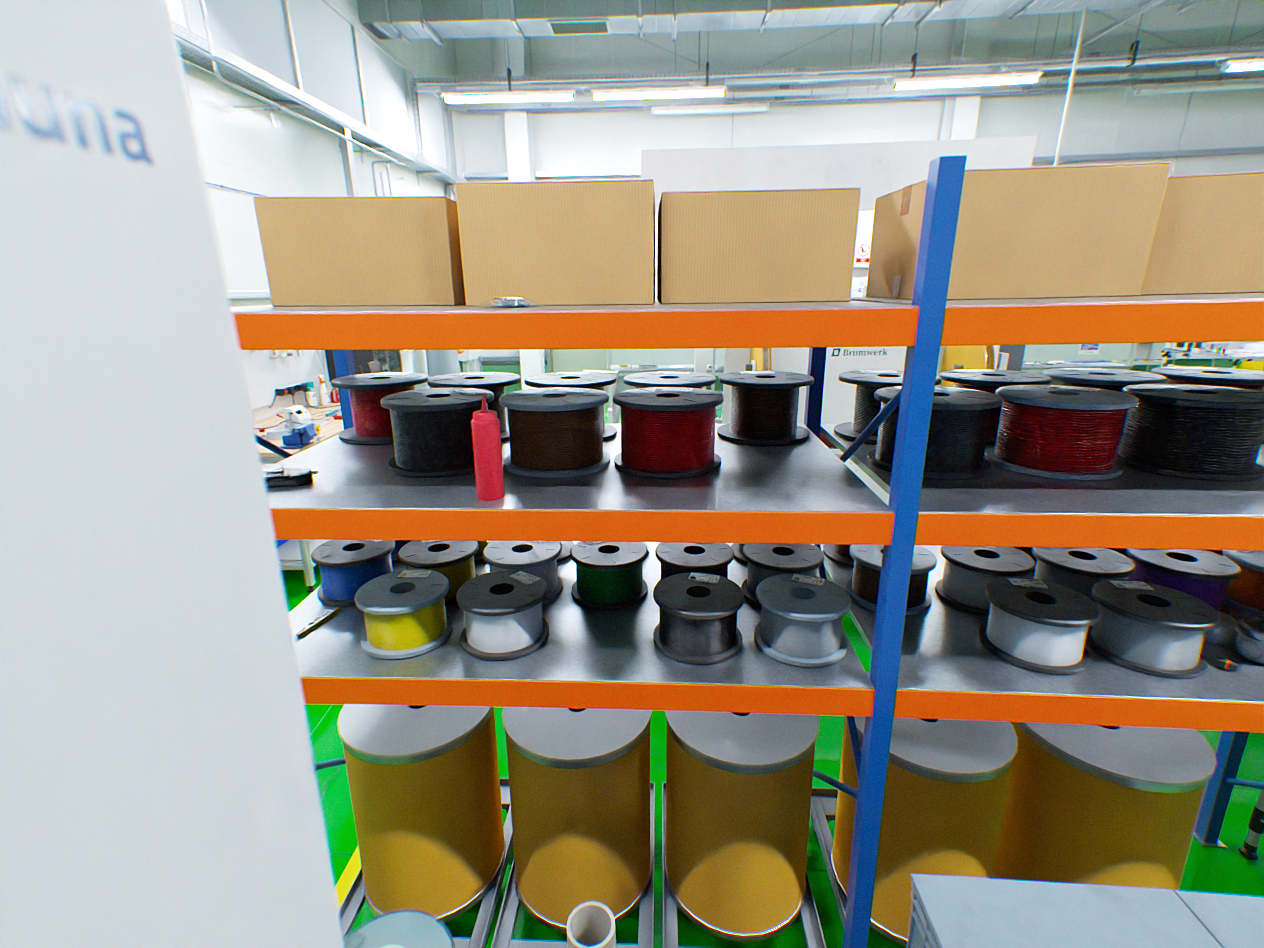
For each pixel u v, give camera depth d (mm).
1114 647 1332
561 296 1320
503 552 1597
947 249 1007
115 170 325
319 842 517
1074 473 1310
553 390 1496
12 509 274
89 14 313
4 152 273
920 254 1036
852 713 1262
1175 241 1271
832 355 3167
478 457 1195
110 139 322
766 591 1379
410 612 1350
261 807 442
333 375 5511
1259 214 1243
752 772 1526
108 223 320
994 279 1266
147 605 343
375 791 1613
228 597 406
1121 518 1120
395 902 1709
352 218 1326
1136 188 1215
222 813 404
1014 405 1367
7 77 275
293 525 1207
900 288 1439
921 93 7994
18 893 281
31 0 286
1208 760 1536
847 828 1745
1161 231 1268
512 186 1264
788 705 1264
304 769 494
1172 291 1296
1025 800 1683
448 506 1193
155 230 349
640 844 1739
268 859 452
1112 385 1571
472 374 1782
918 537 1149
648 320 1064
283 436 3769
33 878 287
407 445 1380
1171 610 1293
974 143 1625
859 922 1408
